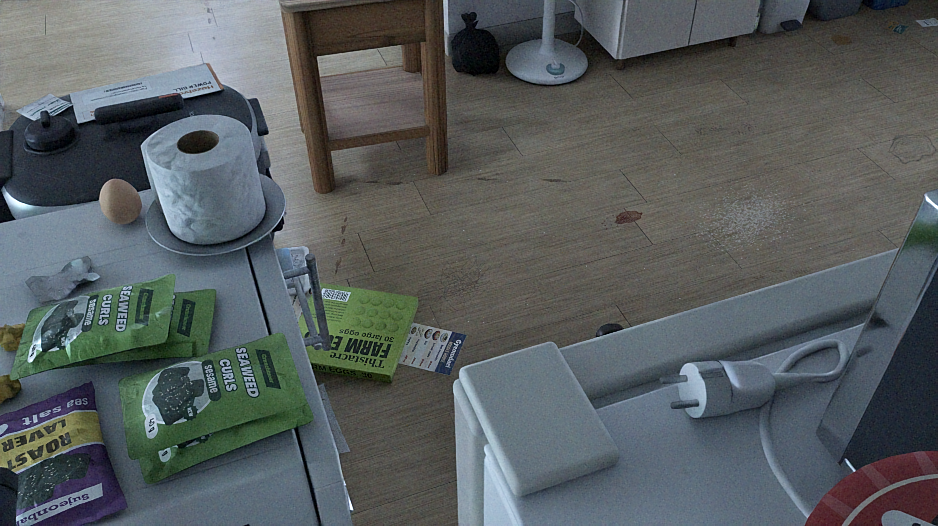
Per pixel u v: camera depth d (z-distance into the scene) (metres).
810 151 2.973
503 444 0.519
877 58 3.436
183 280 0.913
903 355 0.430
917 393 0.427
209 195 0.891
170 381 0.737
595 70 3.374
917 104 3.189
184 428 0.710
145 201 1.011
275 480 0.746
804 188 2.821
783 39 3.551
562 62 3.327
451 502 1.971
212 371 0.744
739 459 0.527
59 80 3.329
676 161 2.932
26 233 0.970
